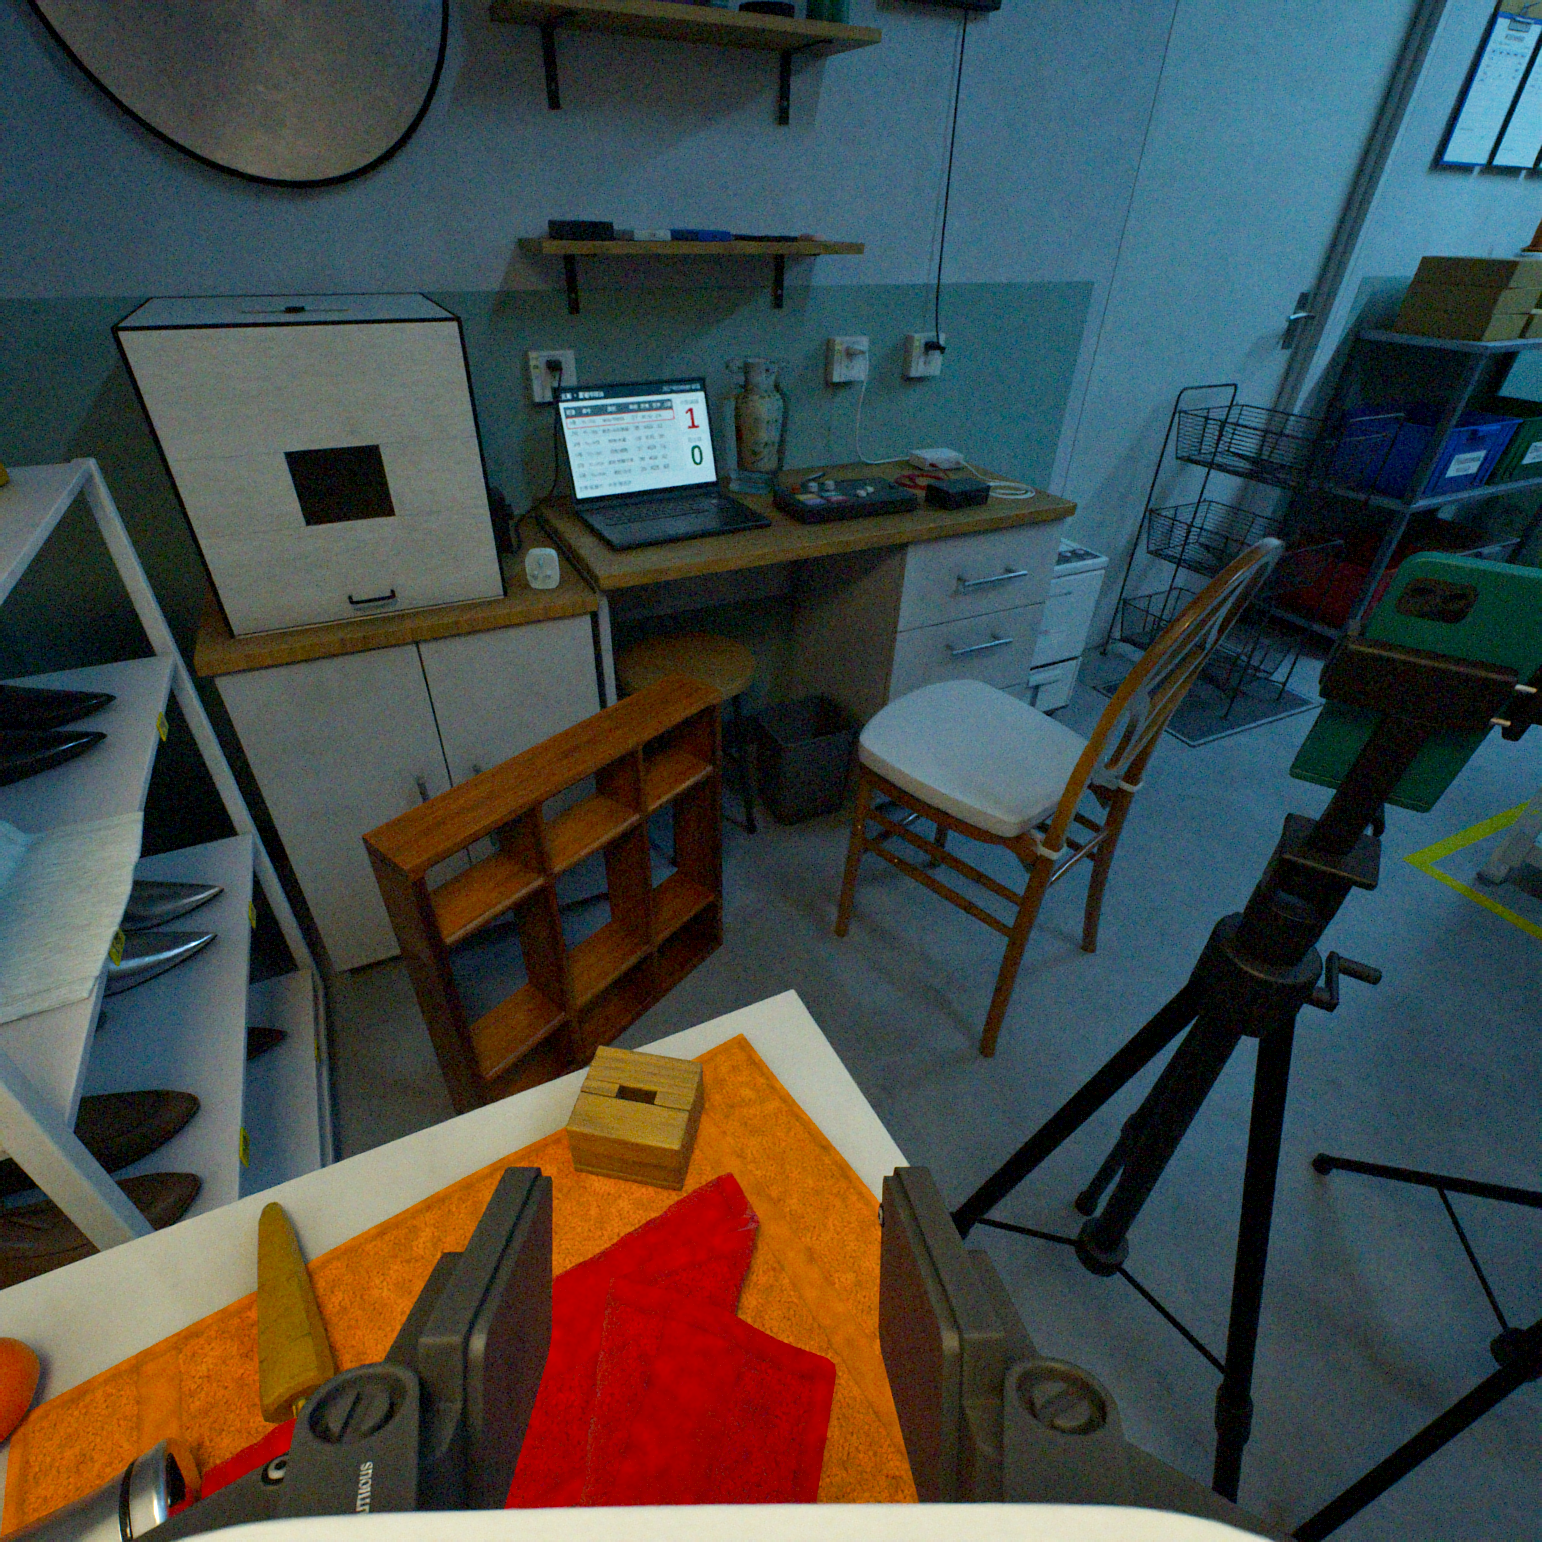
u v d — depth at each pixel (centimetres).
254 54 115.7
